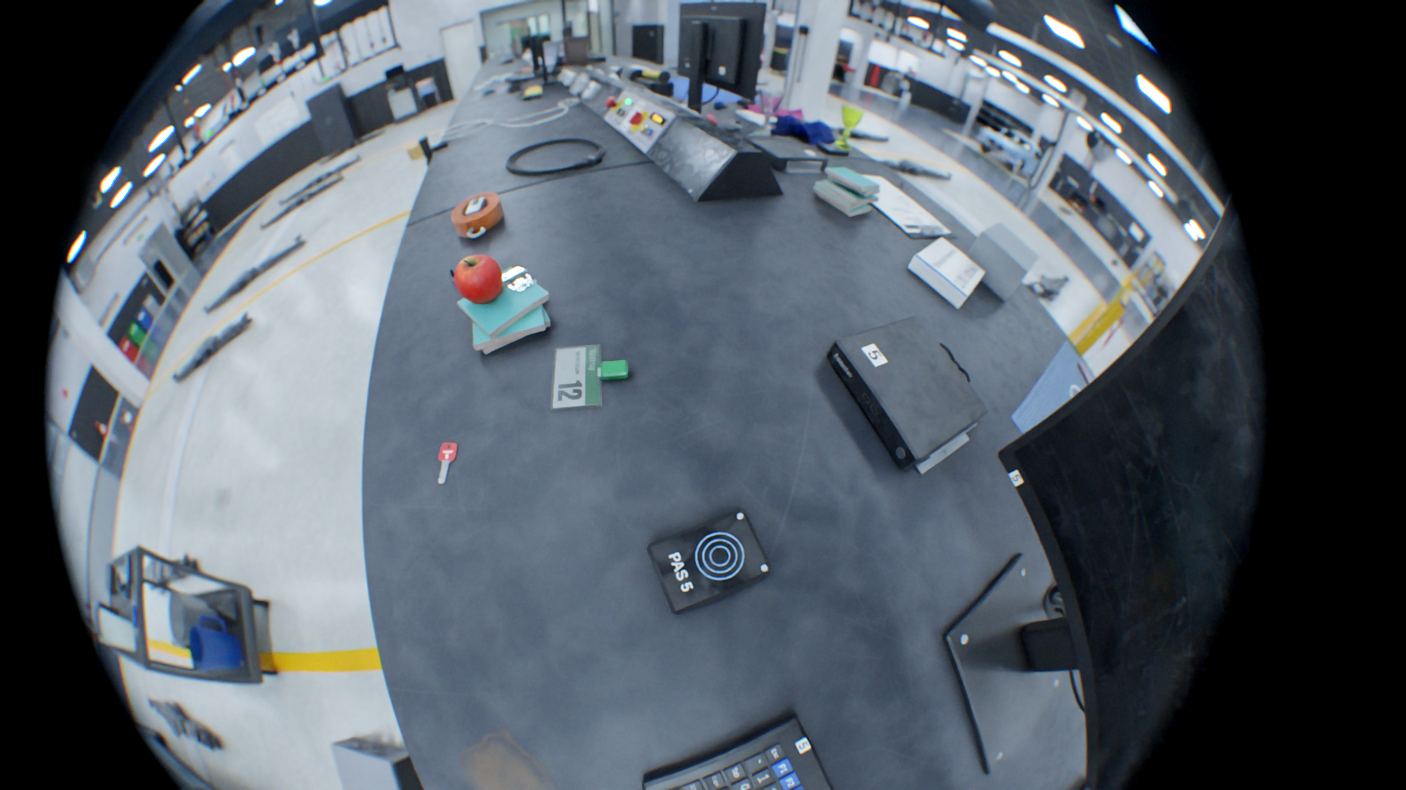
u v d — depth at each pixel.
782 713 0.238
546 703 0.243
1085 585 0.131
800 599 0.295
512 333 0.429
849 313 0.490
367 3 1.770
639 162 0.762
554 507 0.341
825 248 0.579
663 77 1.145
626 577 0.308
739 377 0.424
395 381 0.419
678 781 0.195
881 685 0.242
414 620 0.271
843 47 8.148
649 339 0.453
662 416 0.395
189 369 1.683
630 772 0.210
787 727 0.219
